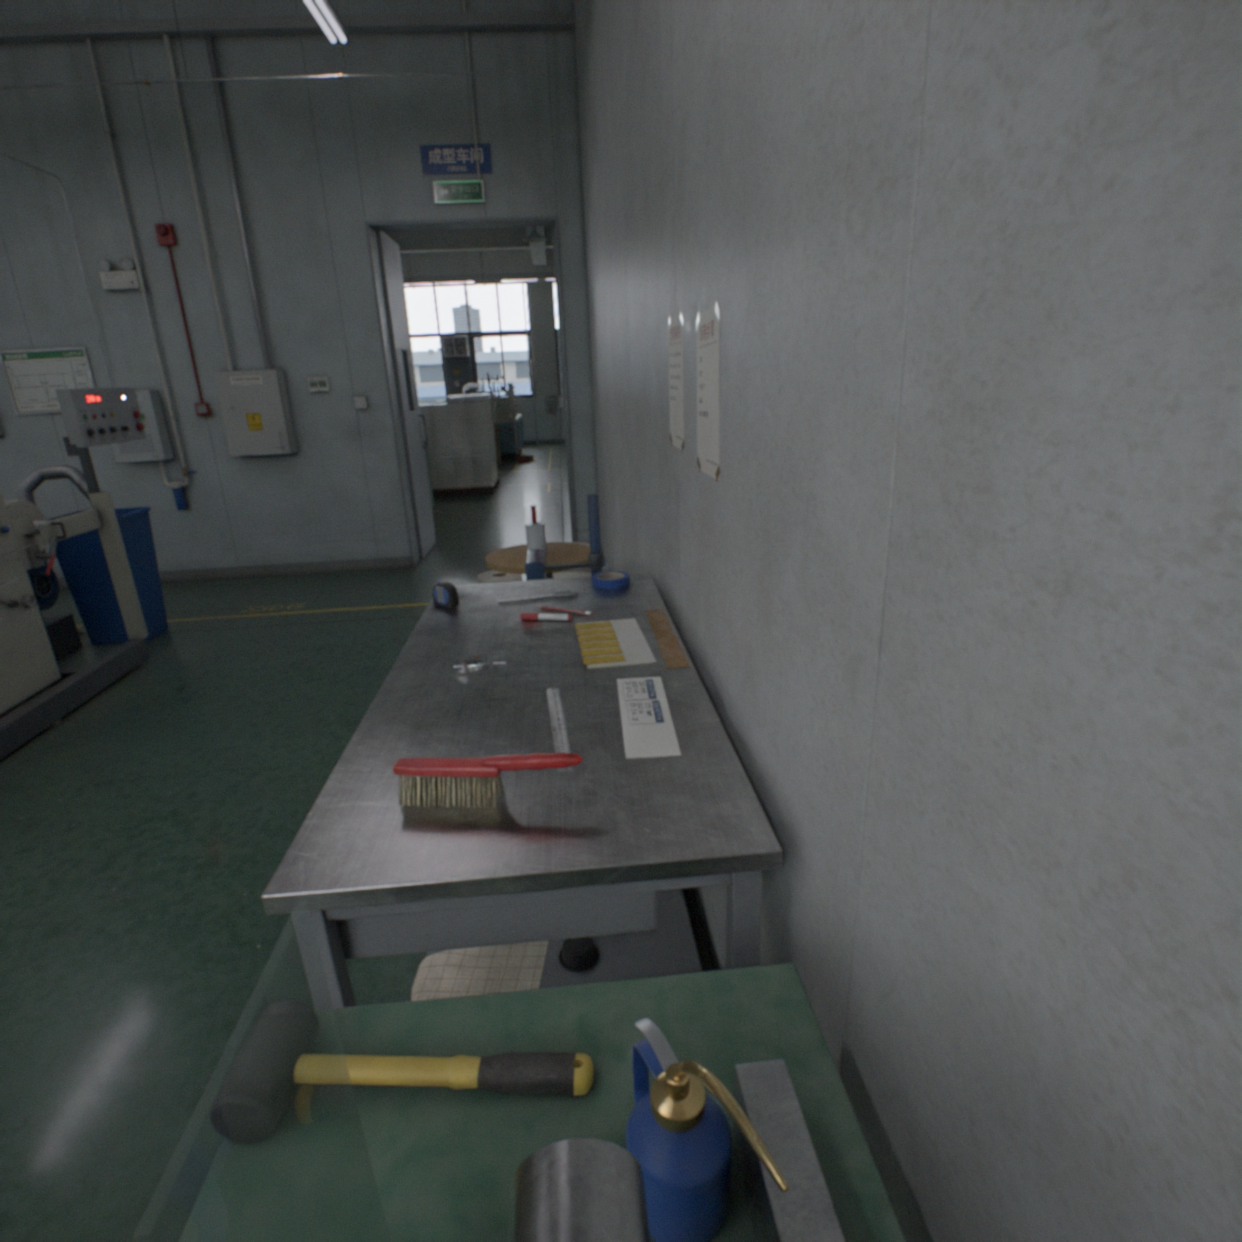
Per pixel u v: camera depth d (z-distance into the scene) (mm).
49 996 1773
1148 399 331
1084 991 402
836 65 651
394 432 5551
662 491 2021
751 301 989
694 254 1353
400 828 984
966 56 452
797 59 747
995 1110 501
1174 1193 343
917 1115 629
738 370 1086
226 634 4460
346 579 5643
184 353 5242
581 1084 604
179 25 4509
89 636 4326
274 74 4733
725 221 1101
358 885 873
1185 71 297
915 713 588
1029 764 441
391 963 1846
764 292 925
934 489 533
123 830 2460
